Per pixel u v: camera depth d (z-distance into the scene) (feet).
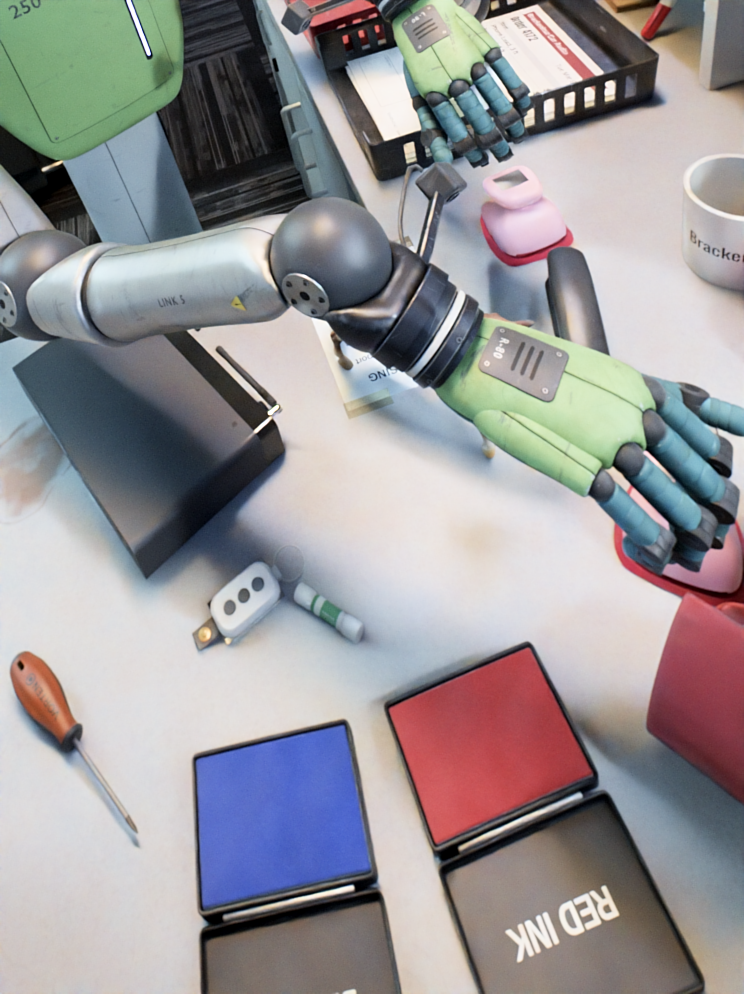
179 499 2.181
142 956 1.690
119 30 3.173
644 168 2.901
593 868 1.621
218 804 1.791
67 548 2.342
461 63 2.254
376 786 1.783
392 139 3.035
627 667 1.833
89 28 3.095
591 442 1.364
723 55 3.040
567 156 3.034
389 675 1.920
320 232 1.532
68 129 3.232
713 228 2.355
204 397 2.419
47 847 1.852
